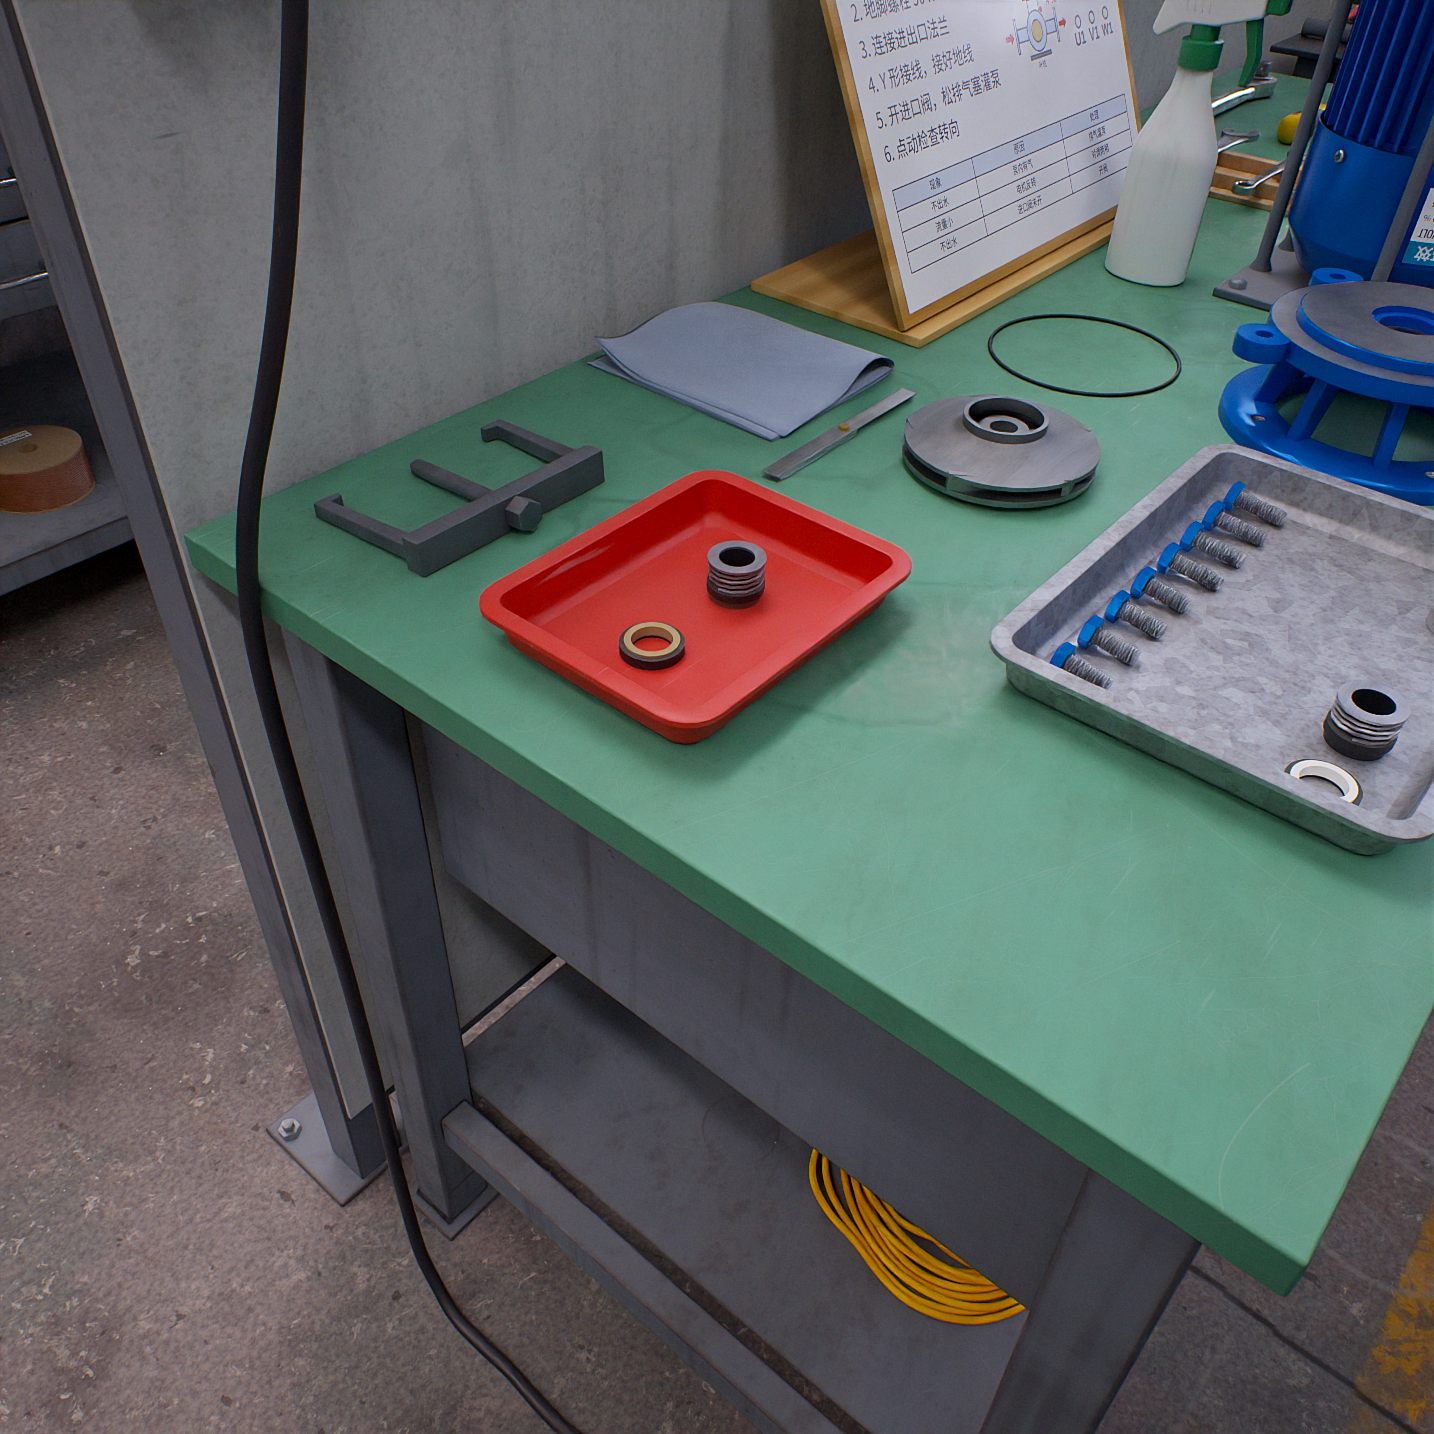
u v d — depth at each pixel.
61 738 1.756
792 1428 0.934
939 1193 0.706
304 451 0.805
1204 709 0.637
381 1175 1.268
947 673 0.660
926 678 0.657
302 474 0.812
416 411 0.863
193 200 0.678
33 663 1.882
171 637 0.845
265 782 0.906
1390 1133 1.336
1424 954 0.523
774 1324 0.988
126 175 0.646
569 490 0.780
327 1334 1.148
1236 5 0.947
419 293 0.821
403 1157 1.283
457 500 0.781
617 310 0.975
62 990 1.431
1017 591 0.721
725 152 0.992
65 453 1.868
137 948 1.479
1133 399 0.915
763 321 0.961
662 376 0.913
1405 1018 0.498
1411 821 0.541
